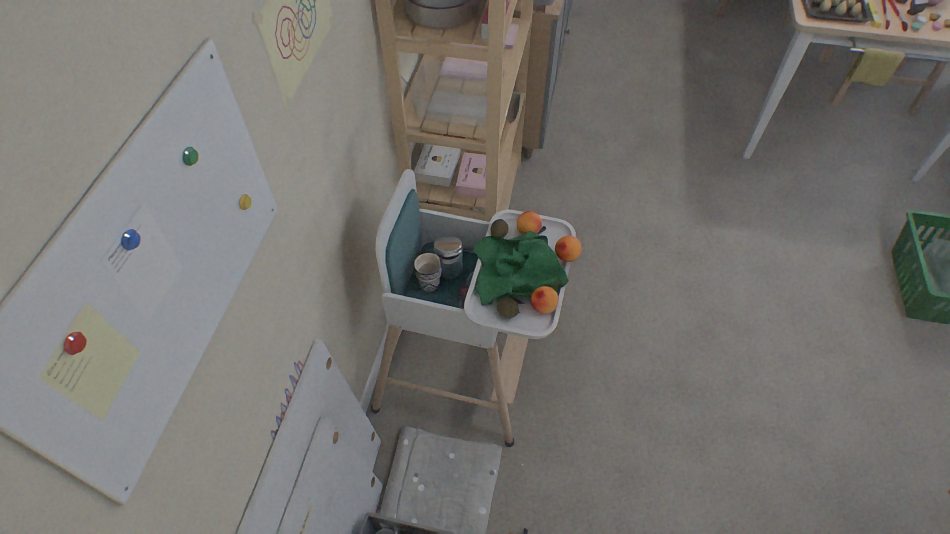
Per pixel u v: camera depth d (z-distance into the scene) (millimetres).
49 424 760
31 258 709
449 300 1912
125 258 846
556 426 2235
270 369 1401
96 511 891
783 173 2980
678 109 3254
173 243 949
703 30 3672
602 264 2661
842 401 2291
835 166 3007
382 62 1833
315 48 1361
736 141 3111
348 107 1619
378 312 2242
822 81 3390
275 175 1273
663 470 2142
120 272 841
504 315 1682
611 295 2568
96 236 787
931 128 3167
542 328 1689
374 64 1766
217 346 1153
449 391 2316
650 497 2089
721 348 2422
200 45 956
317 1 1333
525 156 3049
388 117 1980
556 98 3307
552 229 1894
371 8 1669
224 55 1024
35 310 711
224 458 1252
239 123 1081
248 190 1149
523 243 1801
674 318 2502
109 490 893
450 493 2089
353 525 1893
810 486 2110
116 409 880
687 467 2148
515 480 2122
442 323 1809
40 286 713
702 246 2719
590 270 2643
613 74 3427
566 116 3222
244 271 1184
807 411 2269
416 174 2285
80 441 818
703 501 2081
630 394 2308
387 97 1936
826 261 2670
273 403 1448
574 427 2233
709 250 2706
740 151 3069
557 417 2255
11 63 645
